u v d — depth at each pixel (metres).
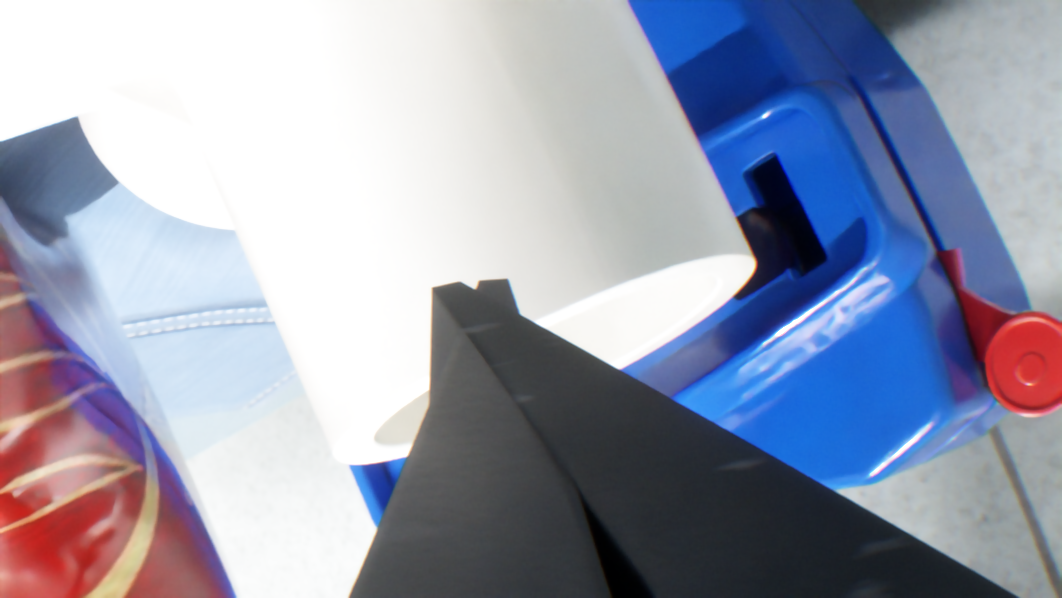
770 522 0.072
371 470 0.368
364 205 0.117
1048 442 0.397
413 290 0.115
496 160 0.114
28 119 0.132
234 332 0.447
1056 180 0.390
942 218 0.316
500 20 0.117
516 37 0.117
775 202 0.328
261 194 0.123
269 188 0.122
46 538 0.232
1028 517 0.402
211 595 0.251
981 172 0.406
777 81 0.310
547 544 0.074
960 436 0.315
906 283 0.293
